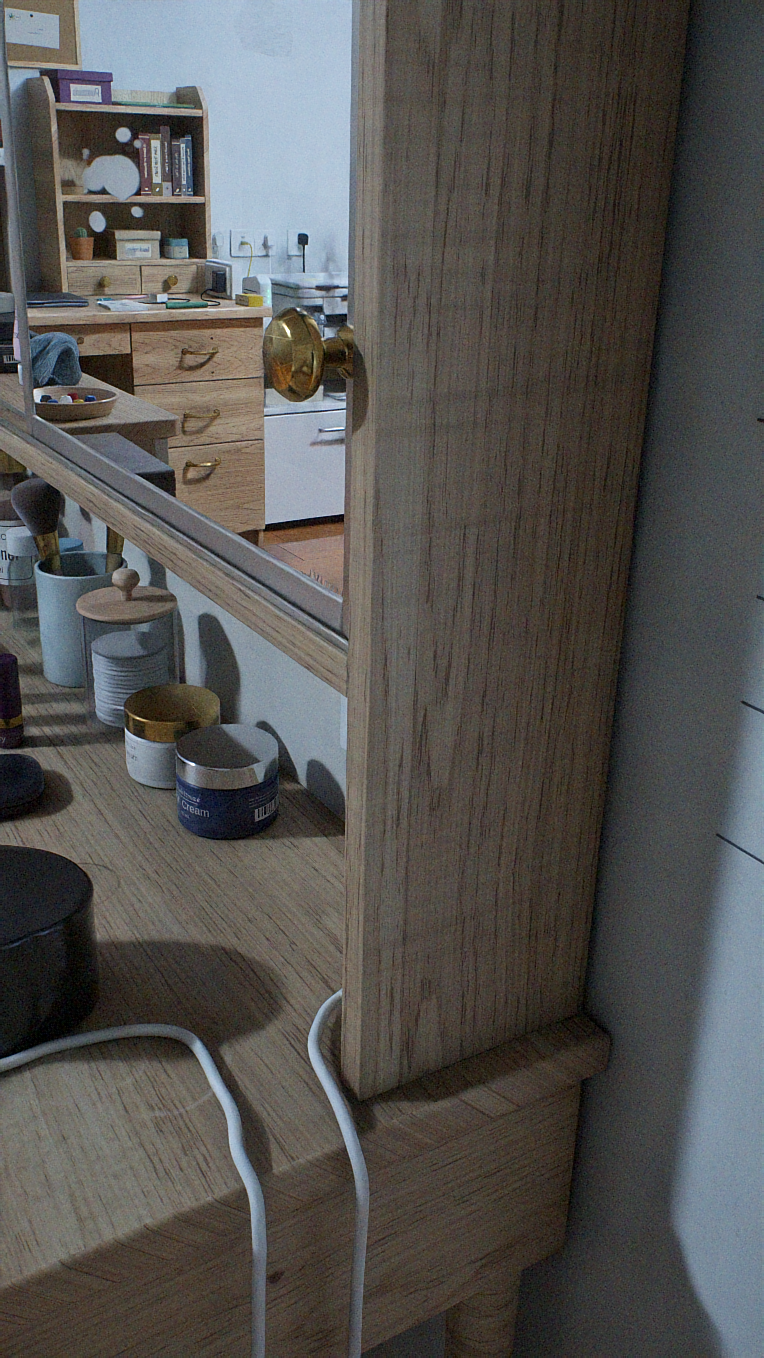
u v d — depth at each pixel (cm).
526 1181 64.3
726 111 46.1
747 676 50.2
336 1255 58.3
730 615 50.4
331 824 80.6
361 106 42.0
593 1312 68.4
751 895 52.2
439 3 40.7
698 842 54.4
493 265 45.2
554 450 49.7
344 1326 60.5
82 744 90.5
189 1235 51.1
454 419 46.6
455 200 43.5
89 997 61.4
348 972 55.2
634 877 58.6
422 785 52.1
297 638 53.7
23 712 95.4
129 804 82.3
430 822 53.1
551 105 44.2
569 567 52.3
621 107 45.8
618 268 48.3
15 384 107.2
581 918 60.6
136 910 70.8
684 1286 60.9
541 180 45.0
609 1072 63.2
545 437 49.2
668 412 51.4
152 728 82.6
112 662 90.3
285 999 63.6
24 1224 49.8
